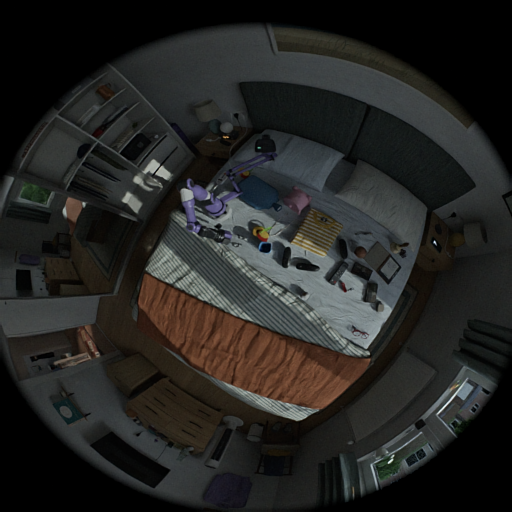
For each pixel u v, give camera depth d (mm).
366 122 503
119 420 737
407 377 811
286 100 595
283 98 583
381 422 621
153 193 1735
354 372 759
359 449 510
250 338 885
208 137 1154
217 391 1545
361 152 776
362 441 593
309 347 826
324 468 437
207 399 1561
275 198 940
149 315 1006
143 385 1394
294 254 945
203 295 957
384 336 1285
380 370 1254
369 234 864
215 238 720
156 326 992
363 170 789
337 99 434
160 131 1185
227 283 934
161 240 1022
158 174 1539
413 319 1231
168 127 1081
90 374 1048
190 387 1605
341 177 914
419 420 330
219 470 610
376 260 855
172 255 1010
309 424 1321
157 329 1000
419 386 606
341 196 849
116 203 1668
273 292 871
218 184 1044
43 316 858
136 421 806
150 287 1014
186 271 987
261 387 853
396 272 817
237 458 906
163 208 1782
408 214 710
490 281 364
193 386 1599
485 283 428
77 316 1540
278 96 576
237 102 780
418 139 359
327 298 902
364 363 750
